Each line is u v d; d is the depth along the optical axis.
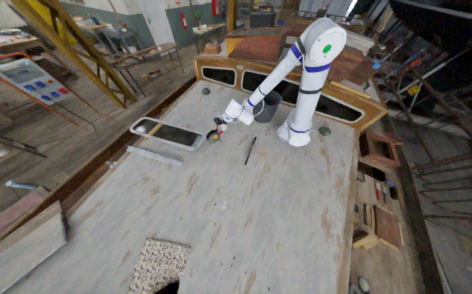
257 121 1.319
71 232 0.719
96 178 1.376
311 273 0.662
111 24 3.923
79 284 0.597
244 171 0.982
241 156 1.062
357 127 1.339
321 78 0.548
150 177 0.920
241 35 1.227
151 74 3.332
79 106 2.857
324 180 0.973
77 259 0.648
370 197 1.228
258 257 0.684
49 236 0.675
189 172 0.956
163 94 3.284
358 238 0.999
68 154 2.128
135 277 0.618
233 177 0.948
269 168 1.007
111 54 4.211
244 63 1.357
